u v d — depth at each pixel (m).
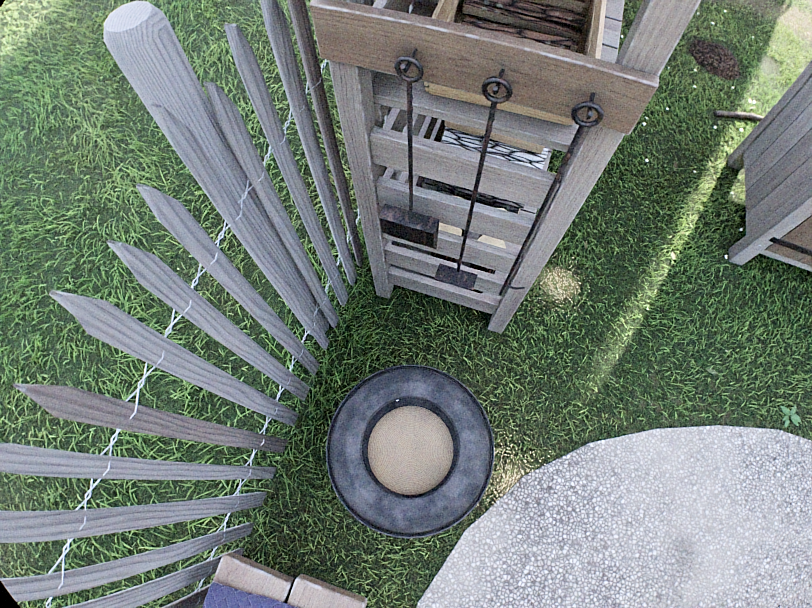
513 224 0.910
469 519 1.266
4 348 1.422
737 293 1.562
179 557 0.820
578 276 1.579
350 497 0.852
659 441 1.351
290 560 1.213
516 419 1.365
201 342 1.465
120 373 1.417
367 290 1.536
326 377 1.357
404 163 0.842
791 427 1.367
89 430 1.339
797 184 1.297
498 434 1.357
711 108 1.935
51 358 1.430
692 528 1.246
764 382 1.429
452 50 0.548
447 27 0.526
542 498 1.286
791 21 2.279
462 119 0.748
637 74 0.501
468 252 1.077
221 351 1.454
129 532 1.224
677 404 1.401
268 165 1.757
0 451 0.374
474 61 0.553
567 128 0.736
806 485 1.285
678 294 1.556
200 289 1.541
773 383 1.428
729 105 1.925
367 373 1.432
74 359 1.417
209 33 2.092
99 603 0.581
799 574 1.171
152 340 0.583
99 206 1.678
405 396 0.923
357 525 1.255
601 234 1.649
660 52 0.475
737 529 1.241
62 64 2.034
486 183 0.819
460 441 0.887
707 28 2.186
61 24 2.184
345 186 1.155
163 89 0.514
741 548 1.218
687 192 1.736
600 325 1.507
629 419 1.382
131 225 1.643
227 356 1.448
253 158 0.696
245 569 0.834
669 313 1.527
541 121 0.741
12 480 1.260
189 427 0.742
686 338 1.491
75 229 1.611
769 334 1.499
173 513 0.758
